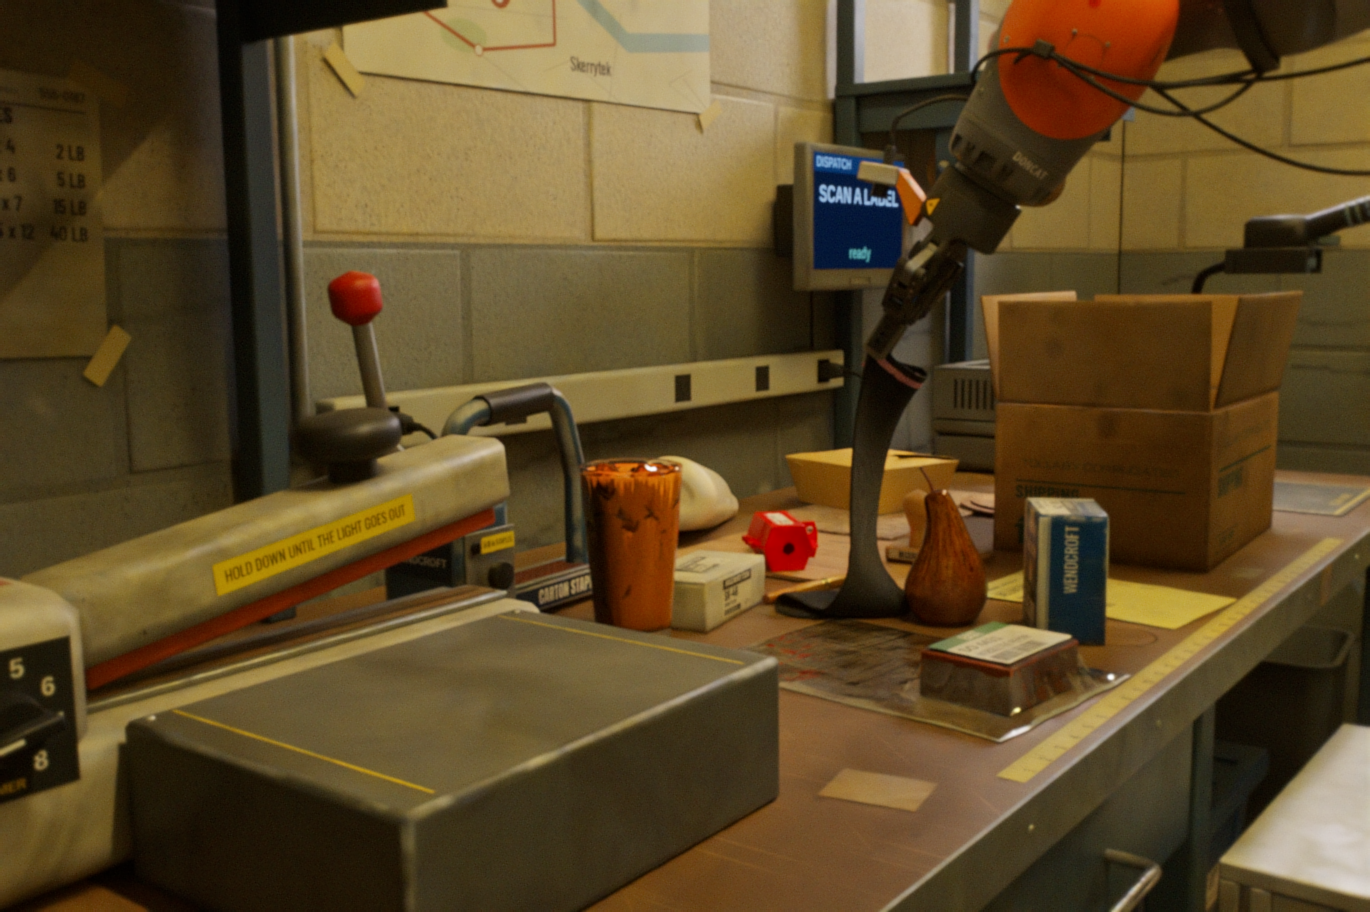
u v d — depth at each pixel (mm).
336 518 831
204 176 1191
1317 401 2840
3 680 644
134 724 691
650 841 707
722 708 751
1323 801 1198
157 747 676
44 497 1098
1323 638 2550
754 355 1902
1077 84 1069
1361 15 1040
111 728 702
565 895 655
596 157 1604
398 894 576
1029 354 1464
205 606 761
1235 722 2393
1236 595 1297
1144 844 1029
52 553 1105
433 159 1403
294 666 806
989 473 2092
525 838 628
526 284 1527
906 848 737
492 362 1493
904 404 1233
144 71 1139
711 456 1839
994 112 1103
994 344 1508
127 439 1153
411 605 926
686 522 1545
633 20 1636
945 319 2376
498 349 1499
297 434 850
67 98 1085
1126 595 1295
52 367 1095
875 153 1881
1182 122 2938
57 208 1084
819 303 2032
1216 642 1135
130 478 1158
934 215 1148
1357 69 2724
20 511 1082
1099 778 900
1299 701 2329
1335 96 2753
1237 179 2884
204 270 1198
